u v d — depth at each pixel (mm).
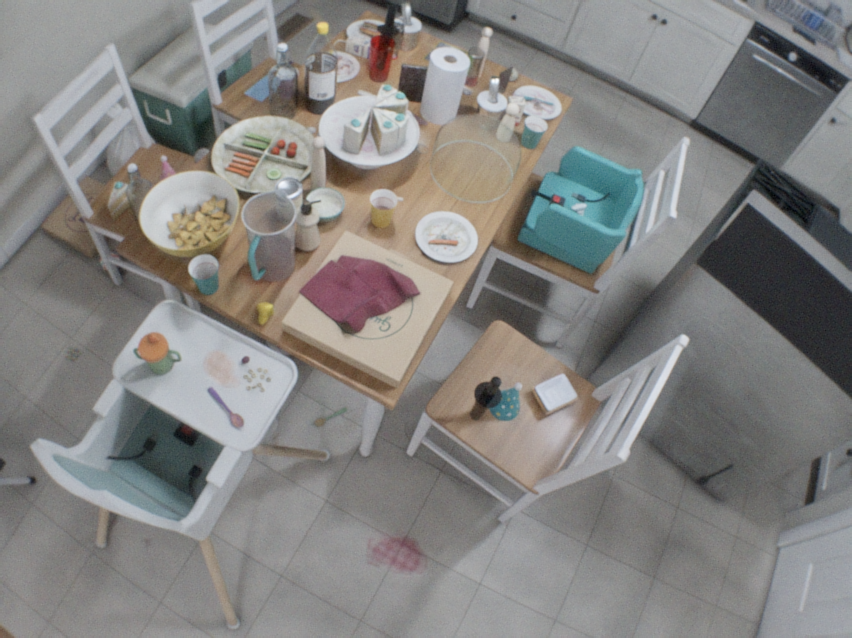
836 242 1759
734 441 1973
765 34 2621
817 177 3091
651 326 1916
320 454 2049
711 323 1723
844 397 1509
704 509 2236
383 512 2066
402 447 2191
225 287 1552
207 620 1792
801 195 1877
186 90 2386
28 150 2123
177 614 1782
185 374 1453
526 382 1883
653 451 2328
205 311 2330
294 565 1931
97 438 1361
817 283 1370
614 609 2002
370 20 2183
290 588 1891
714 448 2074
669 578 2082
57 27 1922
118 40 2283
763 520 2243
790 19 2622
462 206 1801
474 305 2530
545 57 3475
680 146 1897
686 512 2220
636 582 2061
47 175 2306
